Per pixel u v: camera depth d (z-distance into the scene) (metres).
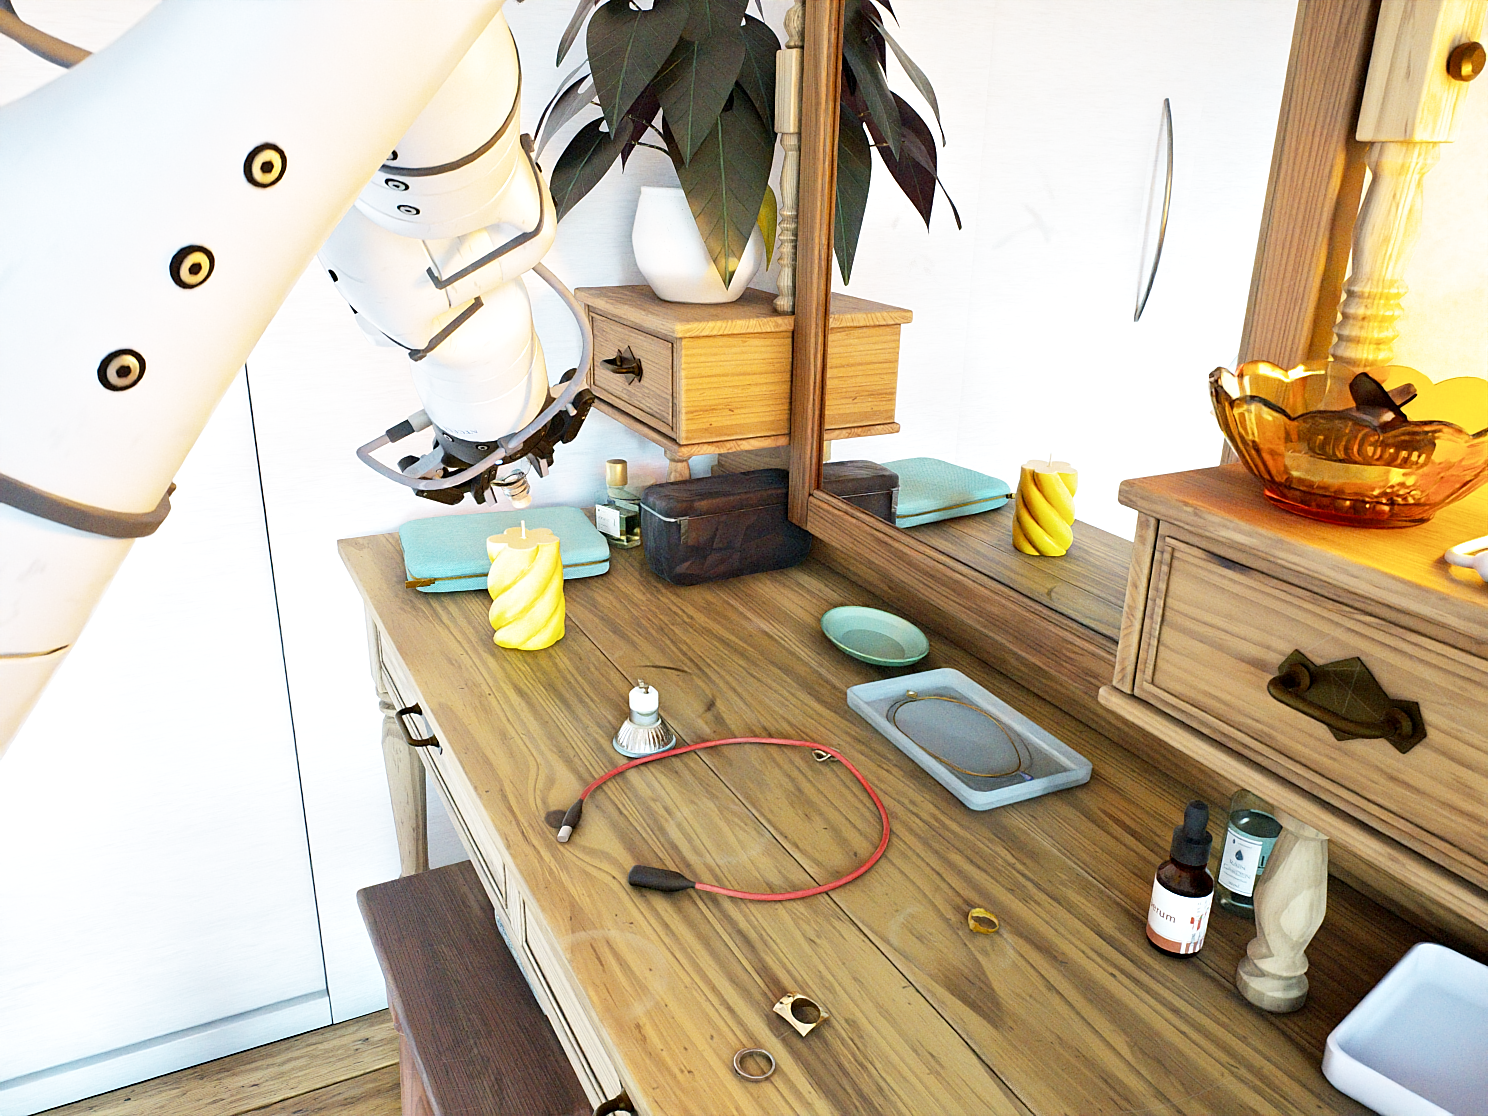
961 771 0.877
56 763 1.358
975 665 1.066
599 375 1.365
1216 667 0.603
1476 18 0.578
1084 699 0.956
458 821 1.060
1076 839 0.803
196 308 0.200
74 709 1.347
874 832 0.806
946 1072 0.600
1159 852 0.790
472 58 0.353
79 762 1.369
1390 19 0.589
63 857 1.396
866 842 0.795
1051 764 0.899
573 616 1.156
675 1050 0.611
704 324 1.137
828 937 0.699
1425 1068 0.605
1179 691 0.628
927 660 1.074
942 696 1.005
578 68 1.183
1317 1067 0.608
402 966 1.078
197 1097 1.501
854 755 0.906
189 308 0.198
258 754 1.465
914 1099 0.583
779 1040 0.619
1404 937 0.710
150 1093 1.506
